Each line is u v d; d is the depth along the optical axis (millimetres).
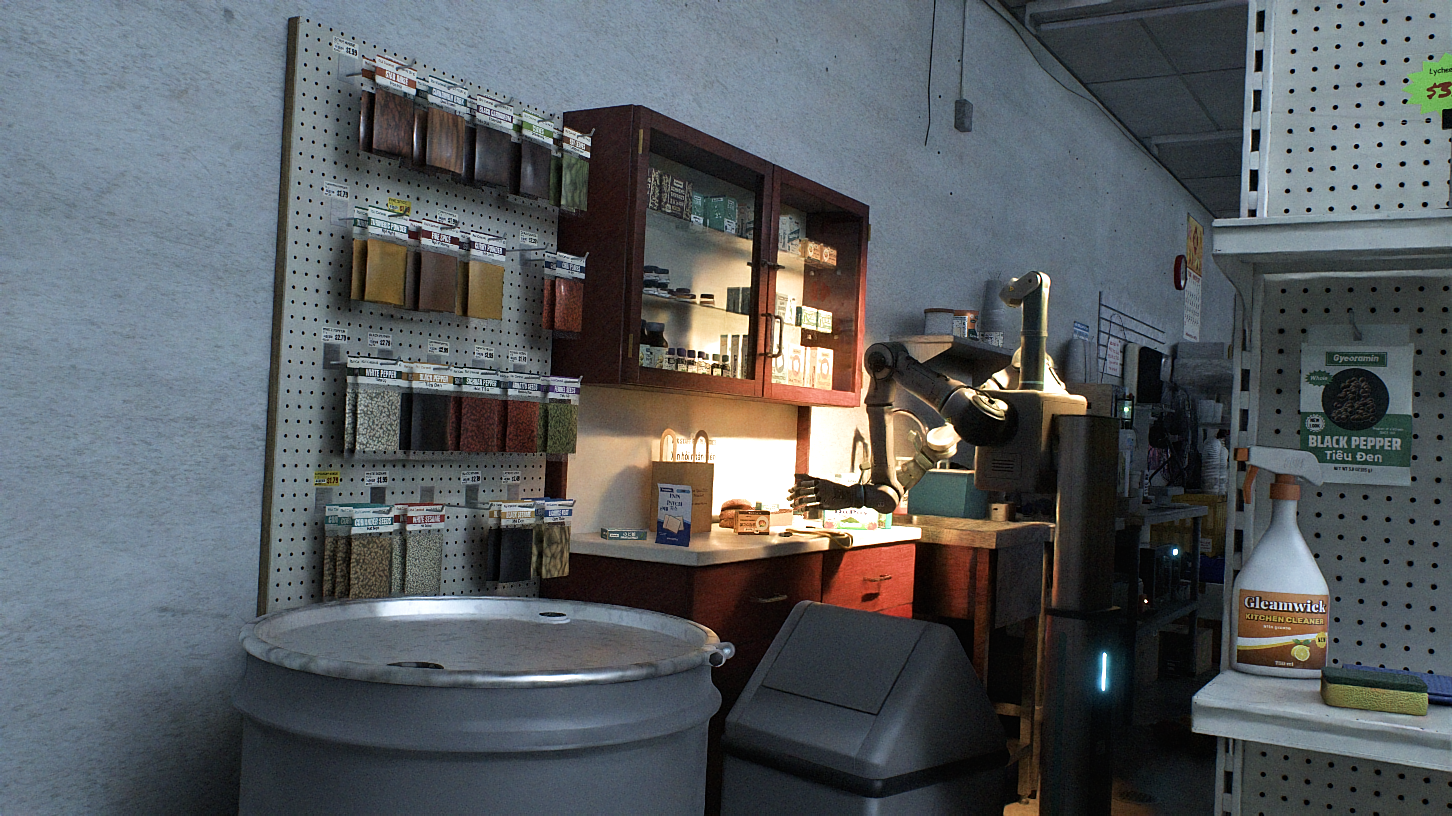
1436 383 1485
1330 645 1532
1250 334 1575
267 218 2112
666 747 1518
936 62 4681
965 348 4545
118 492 1895
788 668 2152
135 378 1913
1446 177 1487
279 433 2109
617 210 2692
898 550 3479
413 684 1378
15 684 1769
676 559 2569
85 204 1834
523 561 2459
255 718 1461
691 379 2883
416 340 2376
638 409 3051
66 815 1841
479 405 2343
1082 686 2857
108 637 1889
